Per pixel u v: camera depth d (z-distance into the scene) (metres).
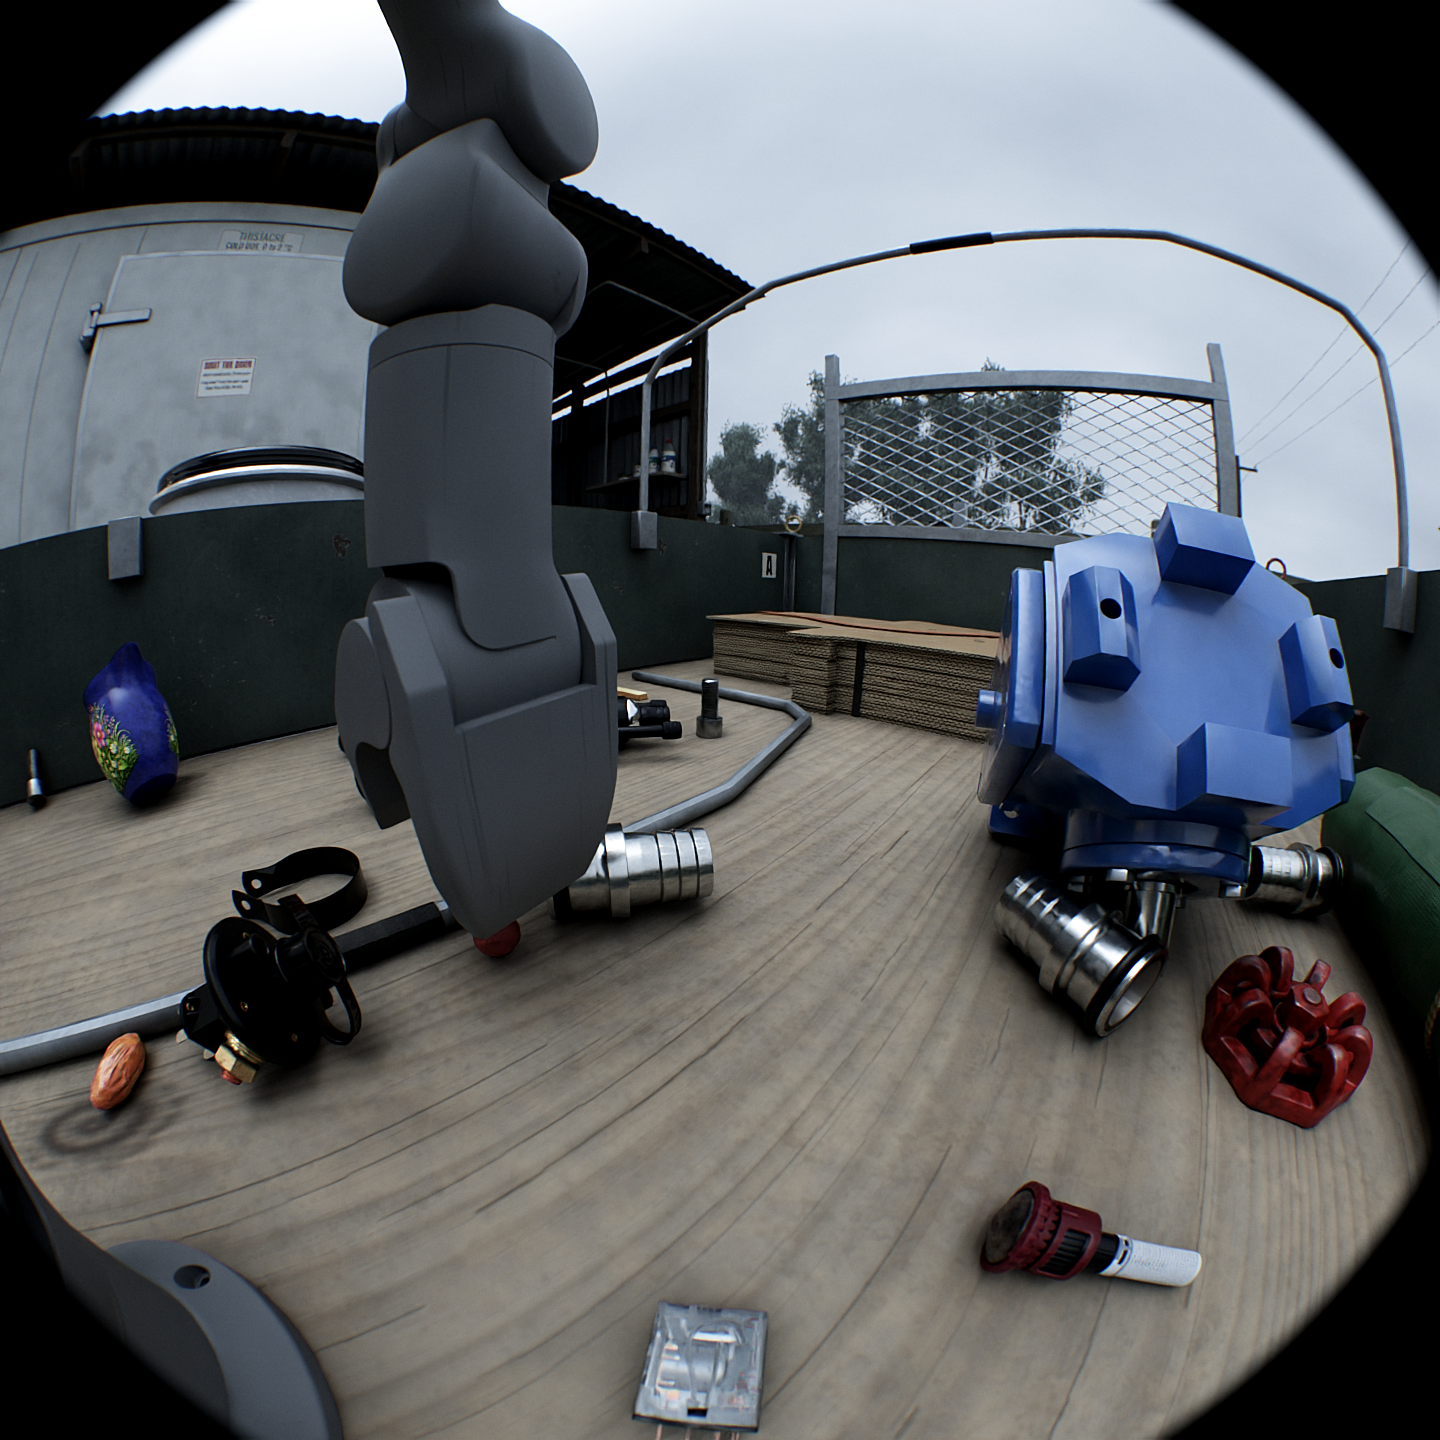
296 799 0.362
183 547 0.373
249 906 0.216
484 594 0.136
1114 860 0.171
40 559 0.214
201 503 0.450
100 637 0.305
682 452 2.889
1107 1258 0.054
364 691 0.137
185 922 0.184
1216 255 0.203
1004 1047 0.160
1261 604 0.146
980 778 0.297
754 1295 0.078
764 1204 0.109
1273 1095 0.074
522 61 0.059
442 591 0.136
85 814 0.252
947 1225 0.092
